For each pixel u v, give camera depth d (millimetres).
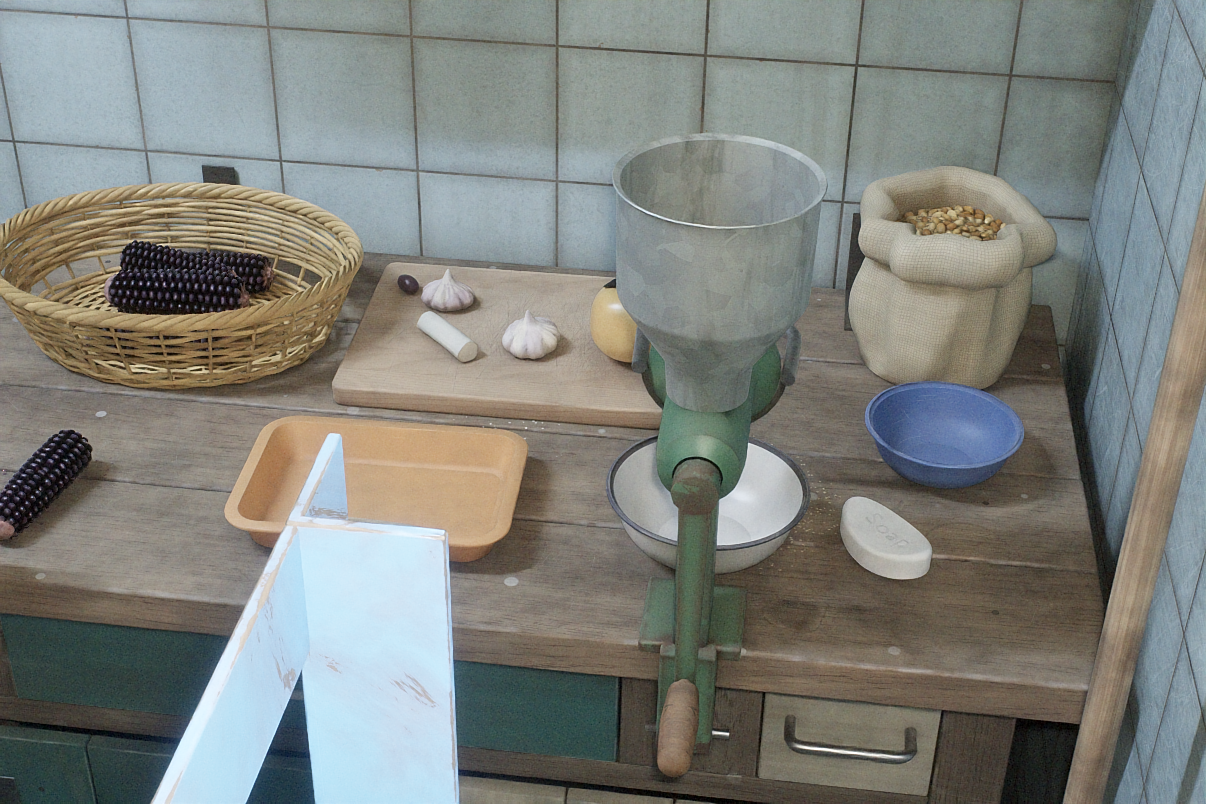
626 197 1131
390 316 1716
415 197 1837
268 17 1747
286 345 1630
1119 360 1523
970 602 1388
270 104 1800
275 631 301
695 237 1104
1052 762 1686
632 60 1720
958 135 1717
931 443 1575
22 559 1415
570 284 1777
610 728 1474
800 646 1340
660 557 1382
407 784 344
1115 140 1635
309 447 1538
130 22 1771
